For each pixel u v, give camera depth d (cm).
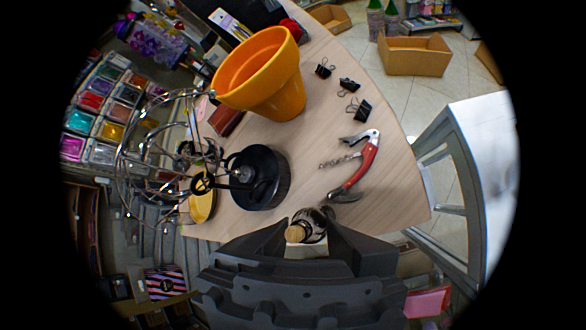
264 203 19.6
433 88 74.5
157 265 98.8
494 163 6.8
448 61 52.1
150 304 57.2
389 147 16.2
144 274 65.9
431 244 22.6
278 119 23.6
